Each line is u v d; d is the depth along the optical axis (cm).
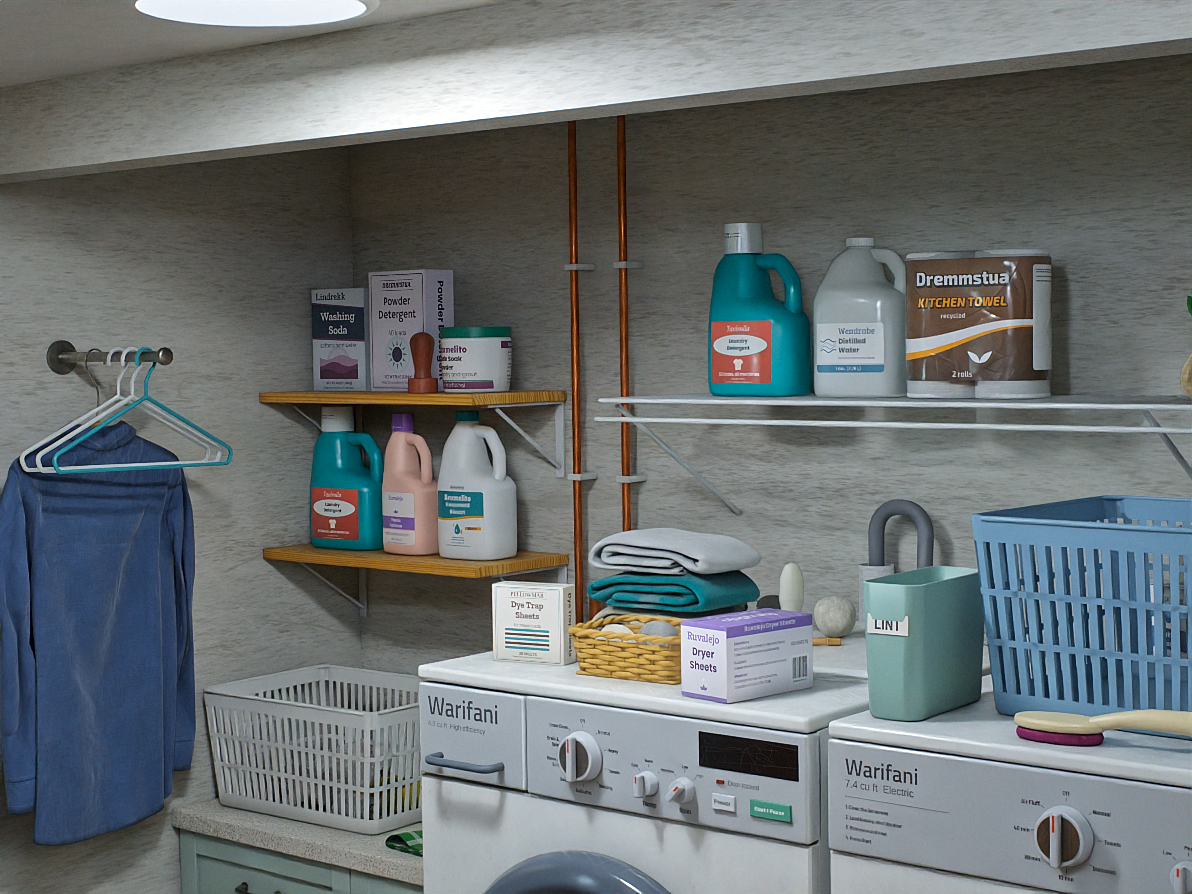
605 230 369.1
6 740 334.1
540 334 381.0
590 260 371.8
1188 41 188.4
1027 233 312.8
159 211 374.9
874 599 237.9
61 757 342.7
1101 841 215.8
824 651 291.2
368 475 392.0
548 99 238.4
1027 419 314.6
